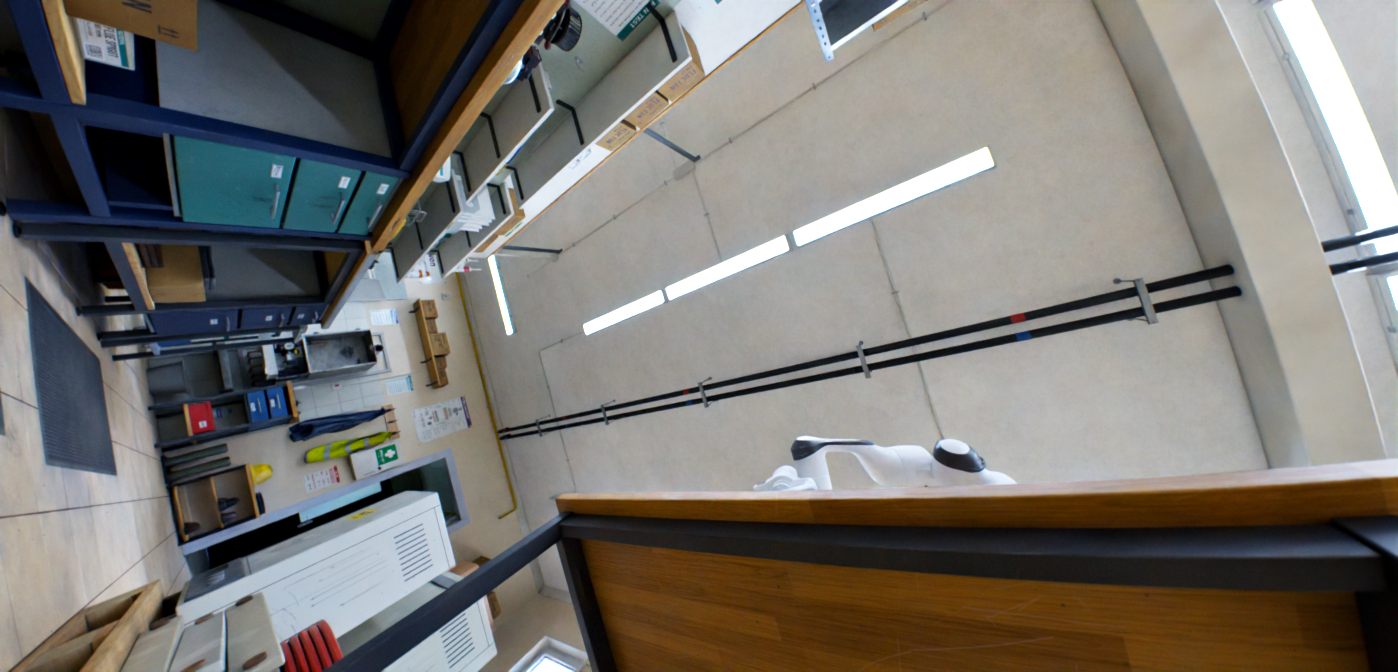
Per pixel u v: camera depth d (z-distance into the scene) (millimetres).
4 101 559
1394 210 1094
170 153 811
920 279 2074
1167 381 1550
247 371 3213
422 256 2286
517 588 4641
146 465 2006
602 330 3642
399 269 2520
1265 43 1264
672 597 652
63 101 606
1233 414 1438
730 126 2632
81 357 1206
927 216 2020
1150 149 1501
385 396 4068
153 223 974
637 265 3286
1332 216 1223
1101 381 1682
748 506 540
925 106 1962
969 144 1873
